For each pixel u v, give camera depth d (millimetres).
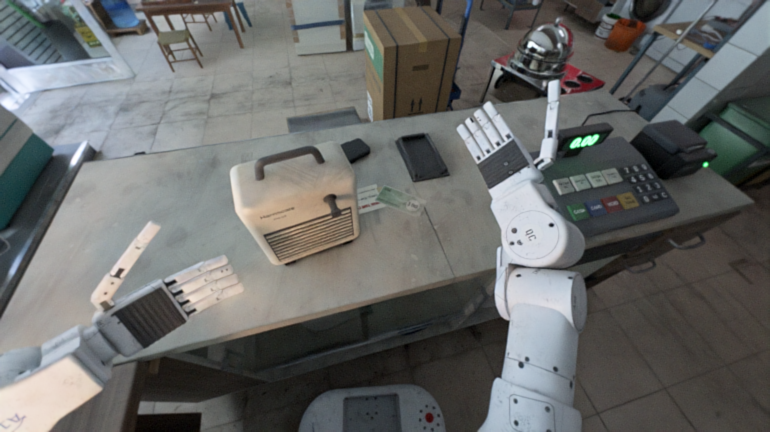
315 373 1356
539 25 2163
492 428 312
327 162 535
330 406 972
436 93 1932
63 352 321
